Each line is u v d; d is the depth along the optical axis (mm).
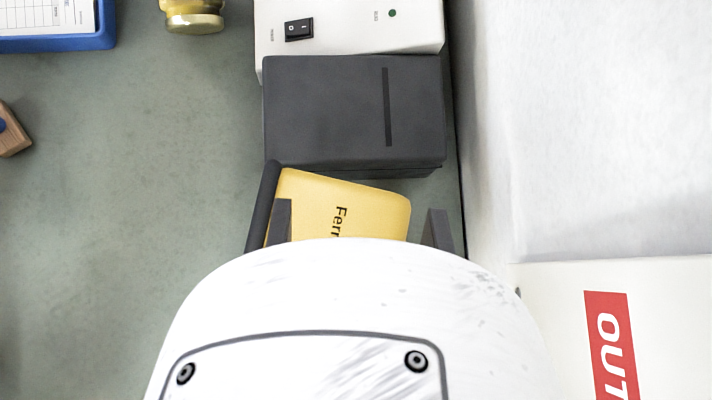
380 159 398
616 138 239
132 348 433
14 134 435
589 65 260
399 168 424
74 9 464
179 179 458
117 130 459
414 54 422
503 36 373
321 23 431
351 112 401
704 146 186
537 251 327
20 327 427
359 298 78
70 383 424
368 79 406
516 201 359
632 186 228
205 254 450
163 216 451
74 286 436
